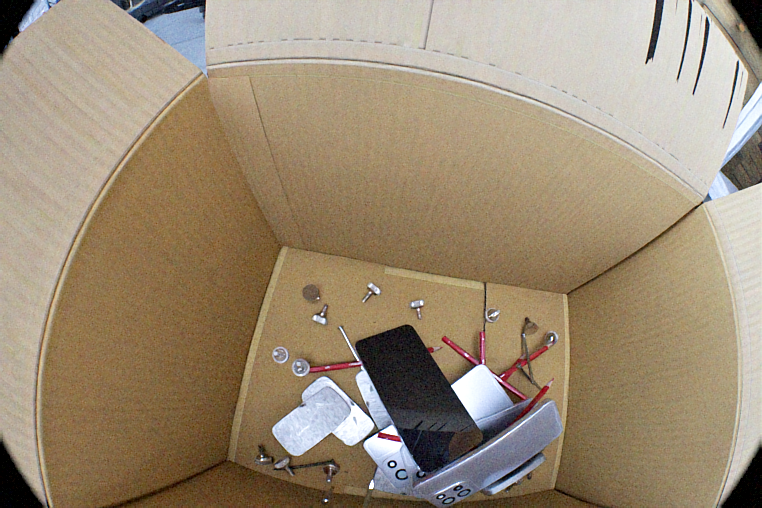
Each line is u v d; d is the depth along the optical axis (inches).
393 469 9.03
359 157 7.65
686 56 2.40
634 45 3.08
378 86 5.47
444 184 8.07
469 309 13.42
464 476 7.77
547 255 10.52
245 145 7.47
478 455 7.69
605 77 3.95
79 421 2.15
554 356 12.06
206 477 6.30
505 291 13.69
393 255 12.98
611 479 5.49
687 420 3.50
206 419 7.51
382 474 9.17
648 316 7.33
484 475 7.92
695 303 4.94
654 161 4.85
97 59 2.54
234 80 5.40
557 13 3.34
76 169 2.68
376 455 9.36
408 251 12.37
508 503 7.80
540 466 9.20
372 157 7.57
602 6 2.78
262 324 12.03
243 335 10.74
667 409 4.69
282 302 12.64
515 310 13.22
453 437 8.57
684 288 5.63
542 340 12.48
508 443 7.83
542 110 5.03
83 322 2.89
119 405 3.54
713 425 2.21
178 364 6.19
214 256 7.94
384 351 11.38
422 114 5.98
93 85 2.66
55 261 2.29
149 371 4.87
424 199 8.89
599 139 5.10
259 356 11.31
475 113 5.64
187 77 4.72
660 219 6.58
